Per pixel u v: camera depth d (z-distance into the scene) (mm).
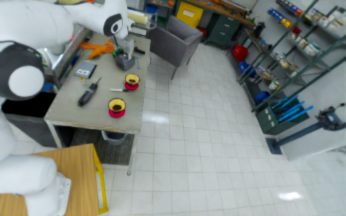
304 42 1952
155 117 2001
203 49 3614
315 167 2418
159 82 2421
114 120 957
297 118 2237
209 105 2472
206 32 3669
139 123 1001
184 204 1474
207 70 3091
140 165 1575
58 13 340
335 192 2219
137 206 1340
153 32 2125
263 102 2492
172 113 2130
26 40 291
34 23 292
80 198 662
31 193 464
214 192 1641
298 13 2240
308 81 2174
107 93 1061
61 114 864
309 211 1860
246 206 1651
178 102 2292
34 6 296
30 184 372
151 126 1901
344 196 2230
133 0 3351
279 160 2244
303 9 2360
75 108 917
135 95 1131
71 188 673
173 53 2181
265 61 3063
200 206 1508
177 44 2056
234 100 2779
